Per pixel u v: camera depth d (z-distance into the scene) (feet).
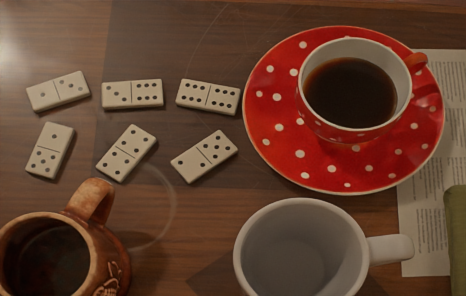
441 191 1.924
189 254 1.871
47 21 2.073
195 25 2.071
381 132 1.756
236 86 2.014
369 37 1.992
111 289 1.665
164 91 2.008
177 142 1.963
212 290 1.842
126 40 2.055
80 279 1.830
